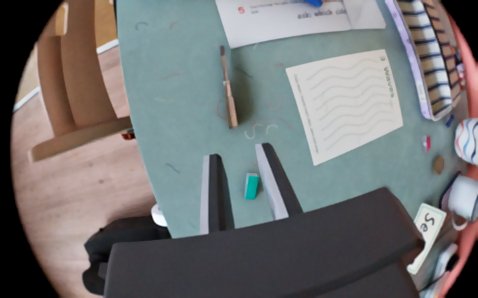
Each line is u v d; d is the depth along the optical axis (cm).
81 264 92.9
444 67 21.8
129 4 16.6
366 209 5.5
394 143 24.3
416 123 24.6
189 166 20.8
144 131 19.6
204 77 19.6
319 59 21.0
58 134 17.8
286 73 20.7
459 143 25.2
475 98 27.6
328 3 19.8
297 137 22.0
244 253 5.1
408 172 25.7
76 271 92.9
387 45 21.9
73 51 21.3
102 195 89.6
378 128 23.4
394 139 24.2
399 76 22.9
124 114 85.6
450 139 27.0
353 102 22.3
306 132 22.0
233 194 22.0
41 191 81.5
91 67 24.5
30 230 82.0
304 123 21.8
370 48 21.6
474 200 21.6
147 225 81.2
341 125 22.5
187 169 20.9
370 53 21.7
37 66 15.6
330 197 23.9
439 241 32.2
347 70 21.6
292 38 20.2
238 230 5.7
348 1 19.8
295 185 22.9
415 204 27.3
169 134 20.0
